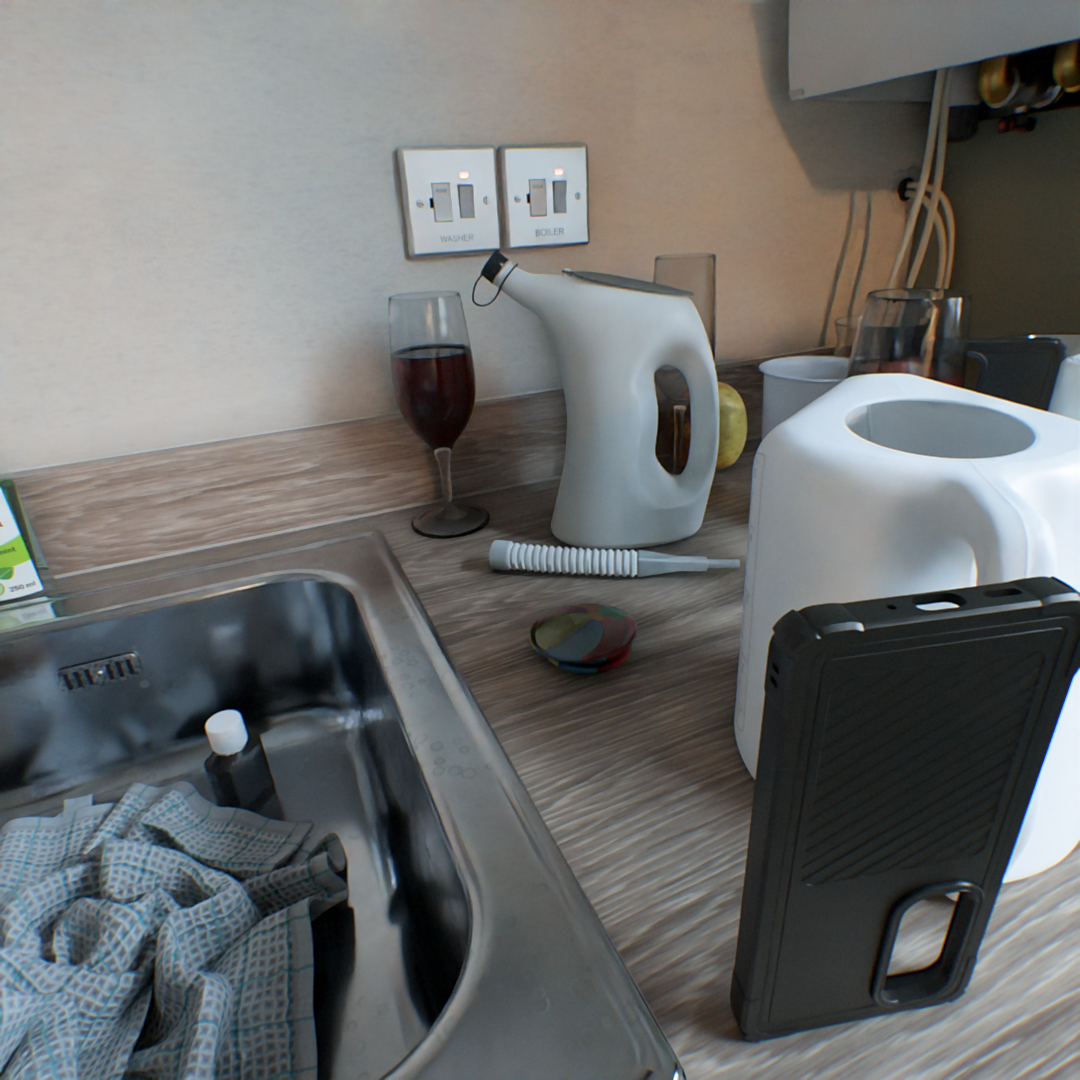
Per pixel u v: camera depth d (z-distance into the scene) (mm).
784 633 168
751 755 337
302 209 566
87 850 481
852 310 837
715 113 675
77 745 542
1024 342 454
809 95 646
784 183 734
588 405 526
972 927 221
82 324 537
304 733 602
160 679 551
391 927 436
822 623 164
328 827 513
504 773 346
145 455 575
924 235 716
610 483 545
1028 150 695
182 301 557
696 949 264
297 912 394
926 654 170
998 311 756
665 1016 243
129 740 556
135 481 576
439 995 384
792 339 817
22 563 532
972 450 363
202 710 572
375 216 590
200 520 608
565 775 349
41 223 504
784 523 307
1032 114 684
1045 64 743
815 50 608
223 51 508
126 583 556
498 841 312
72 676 522
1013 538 235
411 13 545
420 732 381
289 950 383
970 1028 235
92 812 523
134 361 560
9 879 459
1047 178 685
